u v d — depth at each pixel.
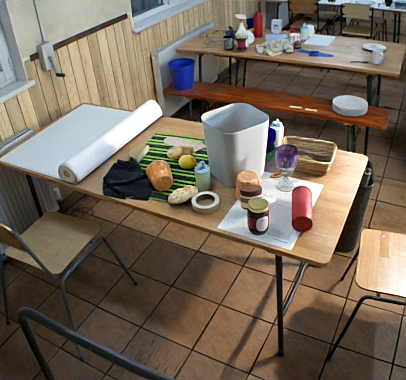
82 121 2.411
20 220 2.460
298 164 1.794
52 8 2.409
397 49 3.103
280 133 1.968
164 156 2.004
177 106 3.818
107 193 1.780
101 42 2.875
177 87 3.377
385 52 3.052
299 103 3.028
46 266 1.859
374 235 1.863
